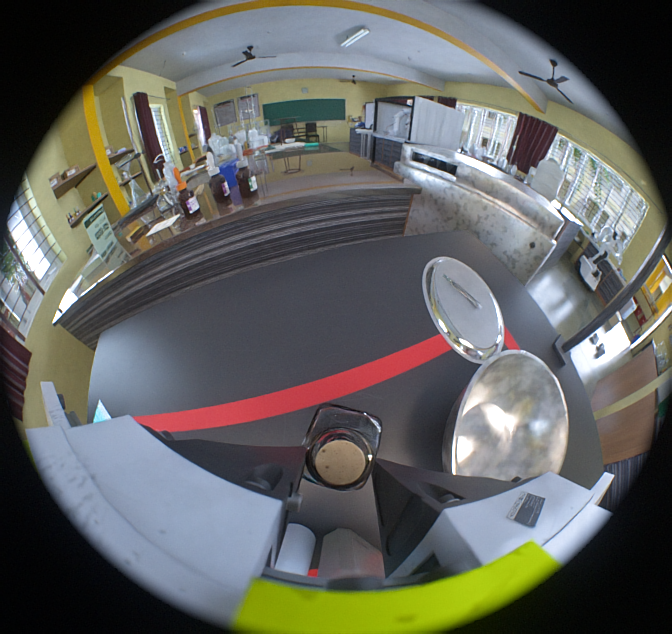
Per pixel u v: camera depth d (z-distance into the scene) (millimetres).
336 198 370
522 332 279
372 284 345
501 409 201
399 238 434
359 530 127
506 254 531
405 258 390
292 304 320
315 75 3682
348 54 1909
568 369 215
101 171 630
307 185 379
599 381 656
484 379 203
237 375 247
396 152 2970
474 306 300
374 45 1324
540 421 146
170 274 361
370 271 365
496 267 390
